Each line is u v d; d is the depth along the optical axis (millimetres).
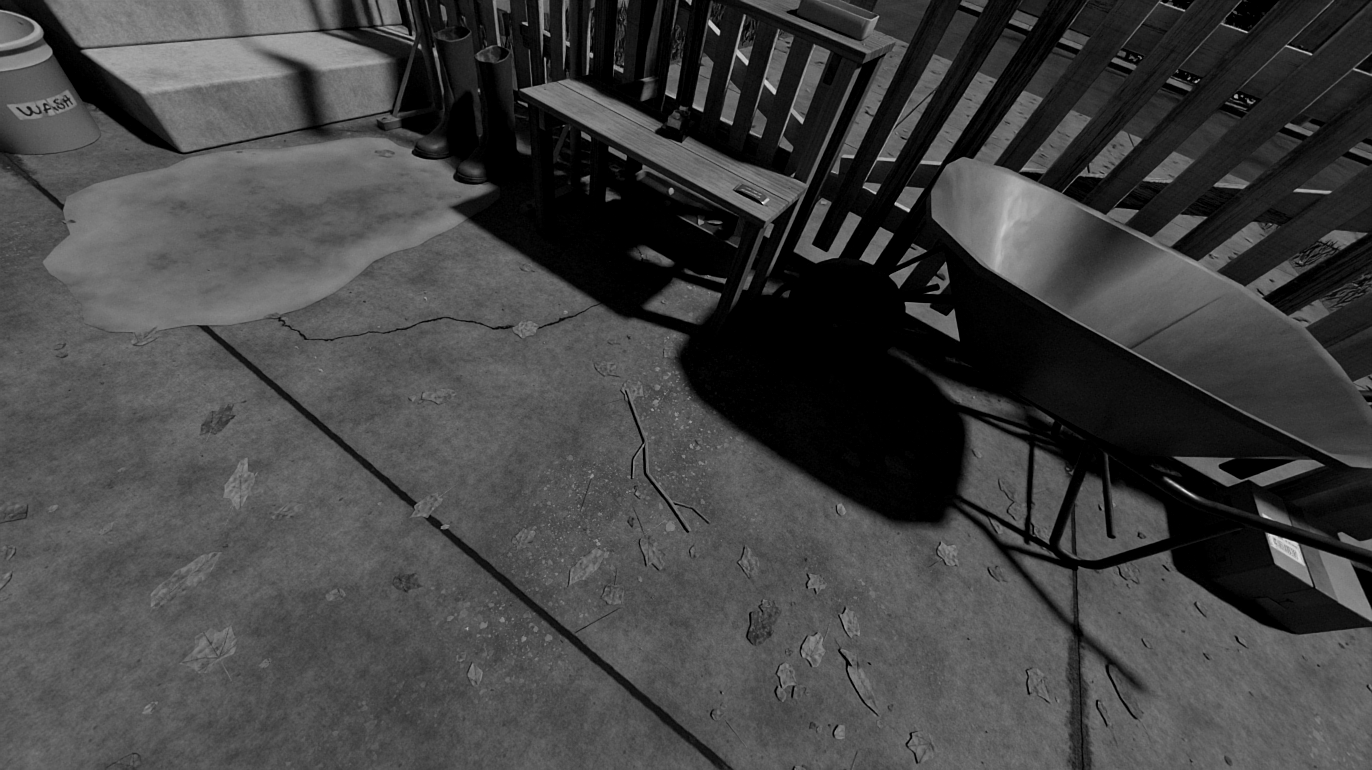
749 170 1120
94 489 759
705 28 1424
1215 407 669
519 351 1144
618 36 2962
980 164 1086
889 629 904
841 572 958
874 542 1021
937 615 945
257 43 1501
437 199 1461
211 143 1367
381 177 1470
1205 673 995
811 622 879
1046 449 1347
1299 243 1021
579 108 1132
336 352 1027
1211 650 1036
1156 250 1050
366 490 853
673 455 1050
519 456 964
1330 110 905
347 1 1678
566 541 875
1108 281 1100
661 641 802
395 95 1725
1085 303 1131
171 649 656
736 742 733
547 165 1287
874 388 1351
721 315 1241
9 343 880
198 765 592
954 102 1200
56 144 1215
